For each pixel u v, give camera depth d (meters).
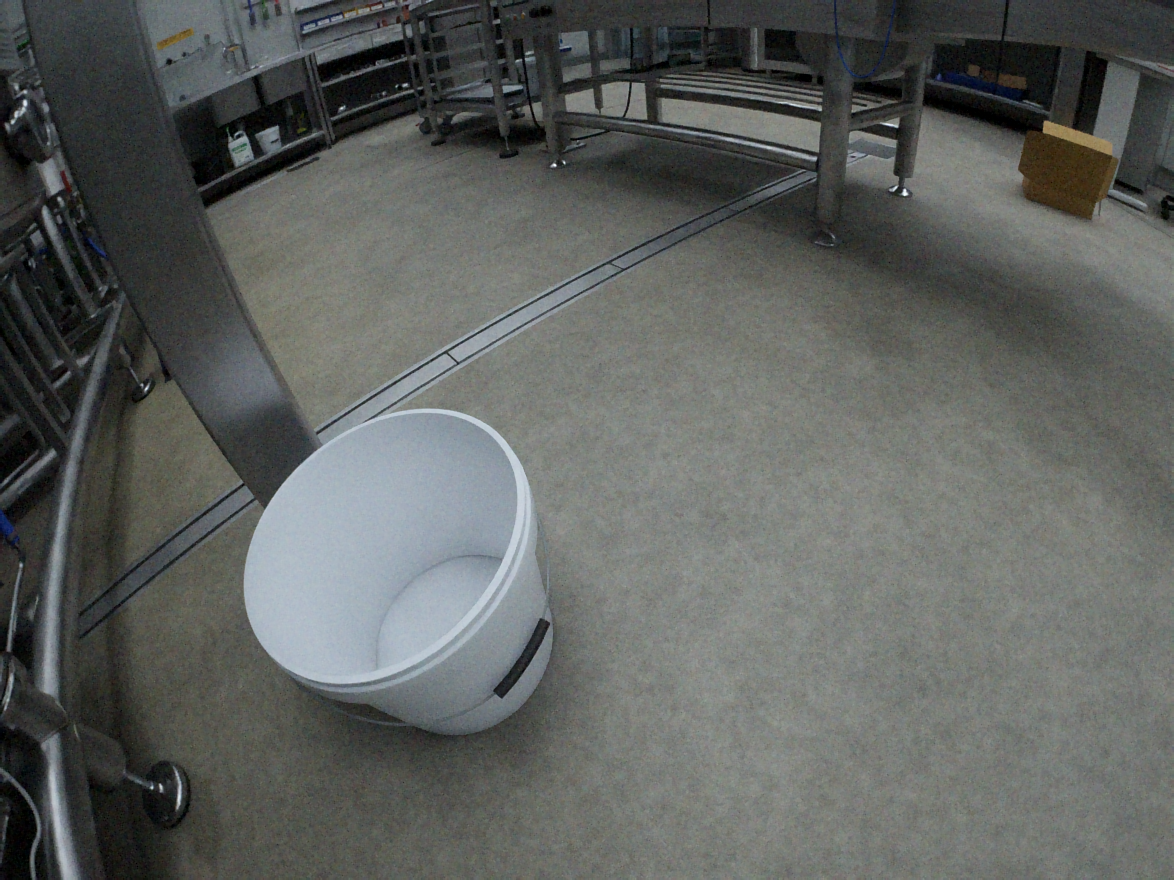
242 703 0.525
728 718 0.547
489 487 0.617
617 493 0.807
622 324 1.153
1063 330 1.083
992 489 0.758
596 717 0.554
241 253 1.907
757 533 0.739
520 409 0.963
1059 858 0.353
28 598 0.565
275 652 0.349
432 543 0.691
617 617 0.653
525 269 1.390
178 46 2.506
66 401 1.157
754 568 0.697
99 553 0.687
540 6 1.497
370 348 1.161
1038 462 0.789
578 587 0.688
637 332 1.126
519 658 0.499
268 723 0.511
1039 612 0.591
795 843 0.433
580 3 1.410
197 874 0.329
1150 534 0.643
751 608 0.652
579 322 1.170
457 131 3.105
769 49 3.778
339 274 1.522
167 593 0.642
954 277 1.273
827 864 0.411
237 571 0.691
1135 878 0.299
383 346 1.162
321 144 3.975
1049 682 0.515
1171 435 0.797
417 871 0.404
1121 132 1.748
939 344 1.051
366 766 0.490
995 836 0.395
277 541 0.472
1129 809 0.364
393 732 0.528
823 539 0.722
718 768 0.504
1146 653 0.504
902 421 0.886
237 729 0.495
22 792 0.153
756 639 0.620
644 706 0.563
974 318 1.124
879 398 0.934
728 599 0.665
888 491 0.776
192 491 0.826
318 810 0.438
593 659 0.610
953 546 0.690
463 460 0.607
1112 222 1.688
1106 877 0.315
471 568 0.707
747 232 1.488
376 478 0.599
